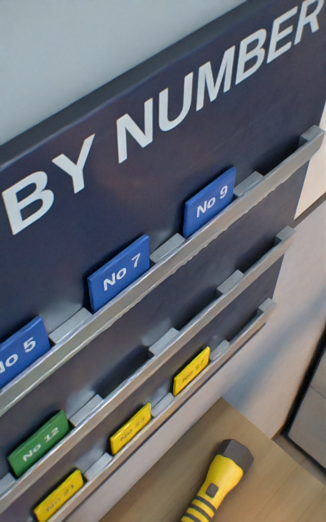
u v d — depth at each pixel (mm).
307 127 603
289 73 508
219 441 991
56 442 568
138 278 492
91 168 382
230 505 931
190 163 471
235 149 514
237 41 422
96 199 405
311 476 960
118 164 401
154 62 382
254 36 434
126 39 363
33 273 400
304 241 877
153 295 560
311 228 866
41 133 341
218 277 658
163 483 949
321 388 1529
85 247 428
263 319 839
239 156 527
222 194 527
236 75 447
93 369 555
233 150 512
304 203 783
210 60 411
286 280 925
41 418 533
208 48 401
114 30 351
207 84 424
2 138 334
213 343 781
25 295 407
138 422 712
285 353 1232
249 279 694
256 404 1314
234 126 489
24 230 368
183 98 413
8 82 315
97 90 365
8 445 515
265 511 927
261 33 439
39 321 425
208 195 508
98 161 383
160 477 954
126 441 720
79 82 354
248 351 1000
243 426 1007
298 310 1099
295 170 605
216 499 902
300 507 932
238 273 684
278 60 481
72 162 364
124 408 674
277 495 942
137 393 677
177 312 628
